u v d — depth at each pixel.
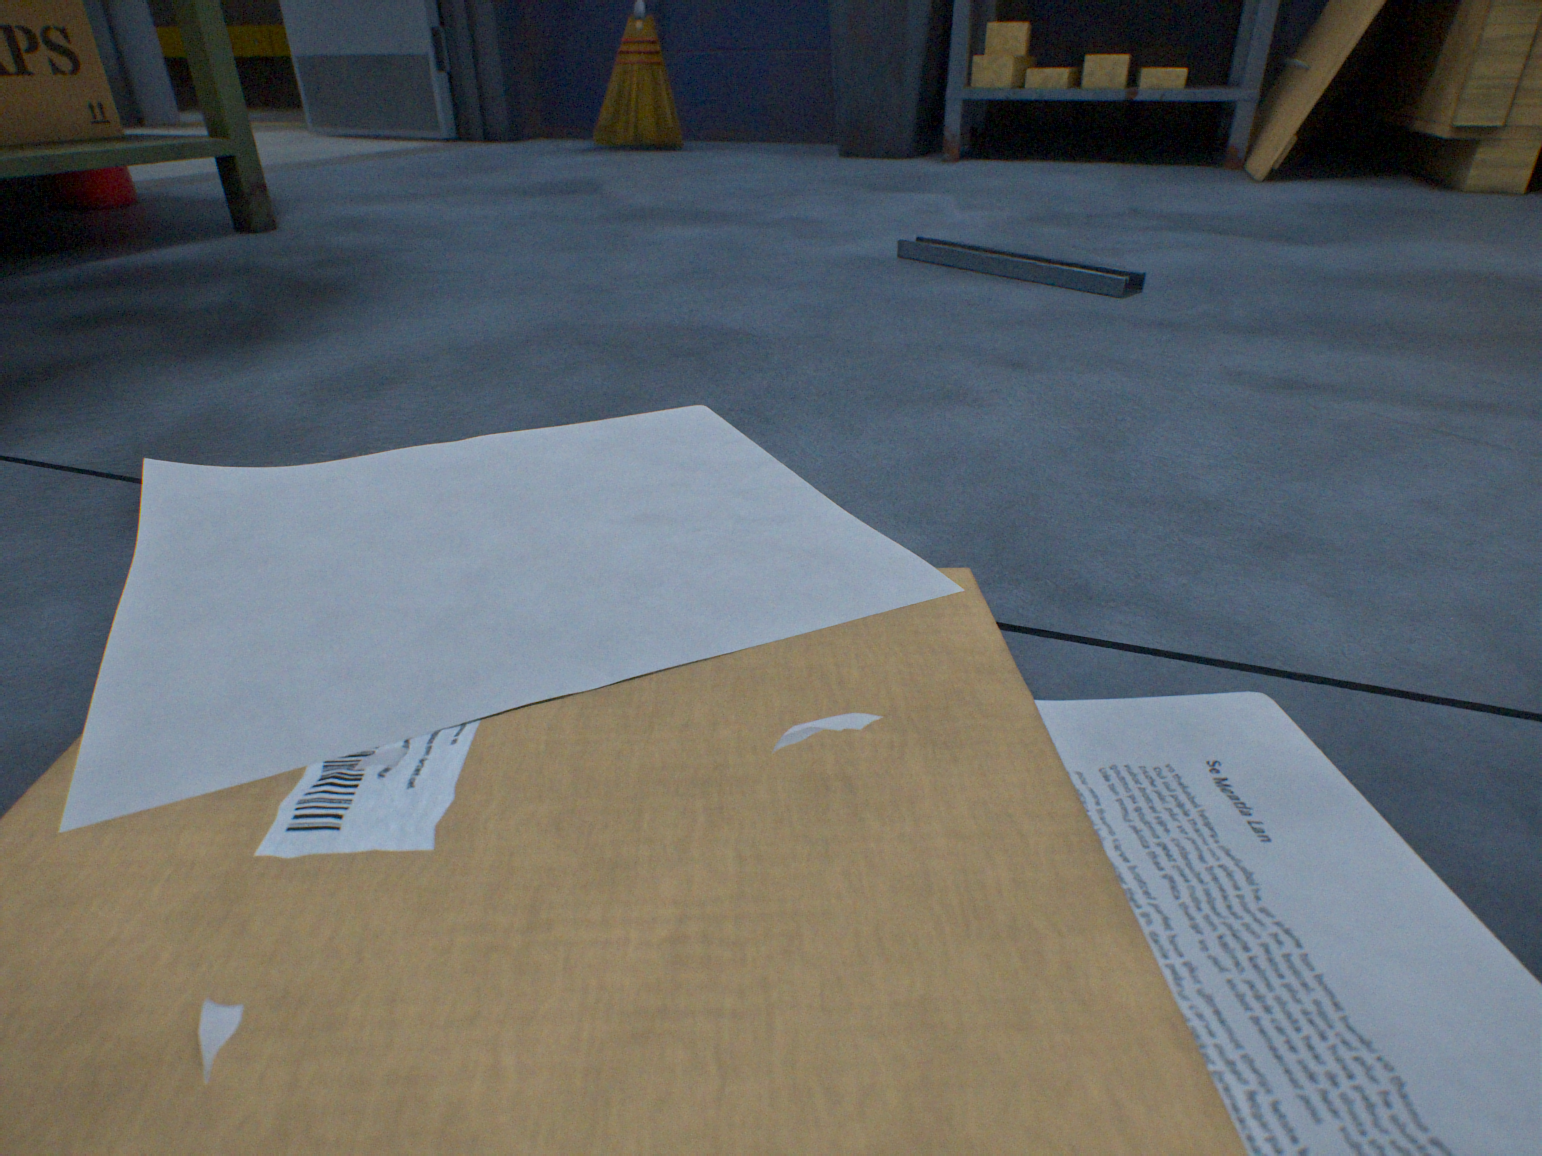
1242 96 1.902
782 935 0.244
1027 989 0.229
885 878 0.260
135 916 0.251
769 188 1.723
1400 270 1.031
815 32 2.503
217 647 0.366
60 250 1.186
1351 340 0.776
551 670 0.348
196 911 0.252
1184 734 0.320
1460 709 0.336
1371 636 0.379
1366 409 0.624
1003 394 0.656
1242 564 0.434
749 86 2.623
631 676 0.345
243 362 0.736
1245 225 1.314
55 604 0.408
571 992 0.229
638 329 0.820
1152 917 0.252
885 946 0.241
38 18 1.137
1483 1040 0.220
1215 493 0.504
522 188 1.743
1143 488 0.511
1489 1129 0.202
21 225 1.374
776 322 0.839
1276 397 0.647
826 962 0.236
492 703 0.331
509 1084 0.209
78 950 0.241
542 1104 0.205
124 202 1.543
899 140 2.195
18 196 1.562
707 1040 0.218
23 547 0.456
